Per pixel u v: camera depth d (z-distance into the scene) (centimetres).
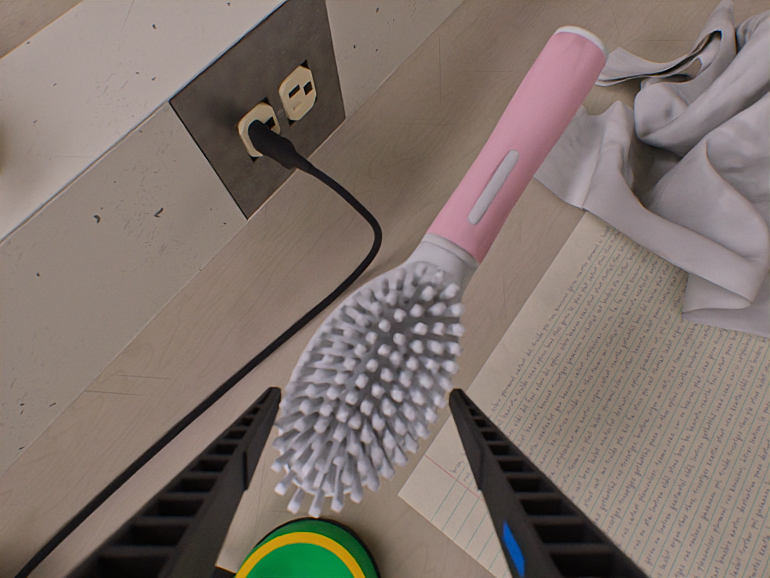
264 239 31.6
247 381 27.6
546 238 30.5
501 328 28.1
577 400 26.1
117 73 21.9
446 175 33.0
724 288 24.7
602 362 26.9
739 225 24.4
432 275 16.6
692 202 25.5
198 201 26.8
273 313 29.3
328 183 25.9
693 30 37.6
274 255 31.0
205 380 27.7
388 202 32.3
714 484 24.0
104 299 25.0
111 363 28.5
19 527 24.9
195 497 9.6
